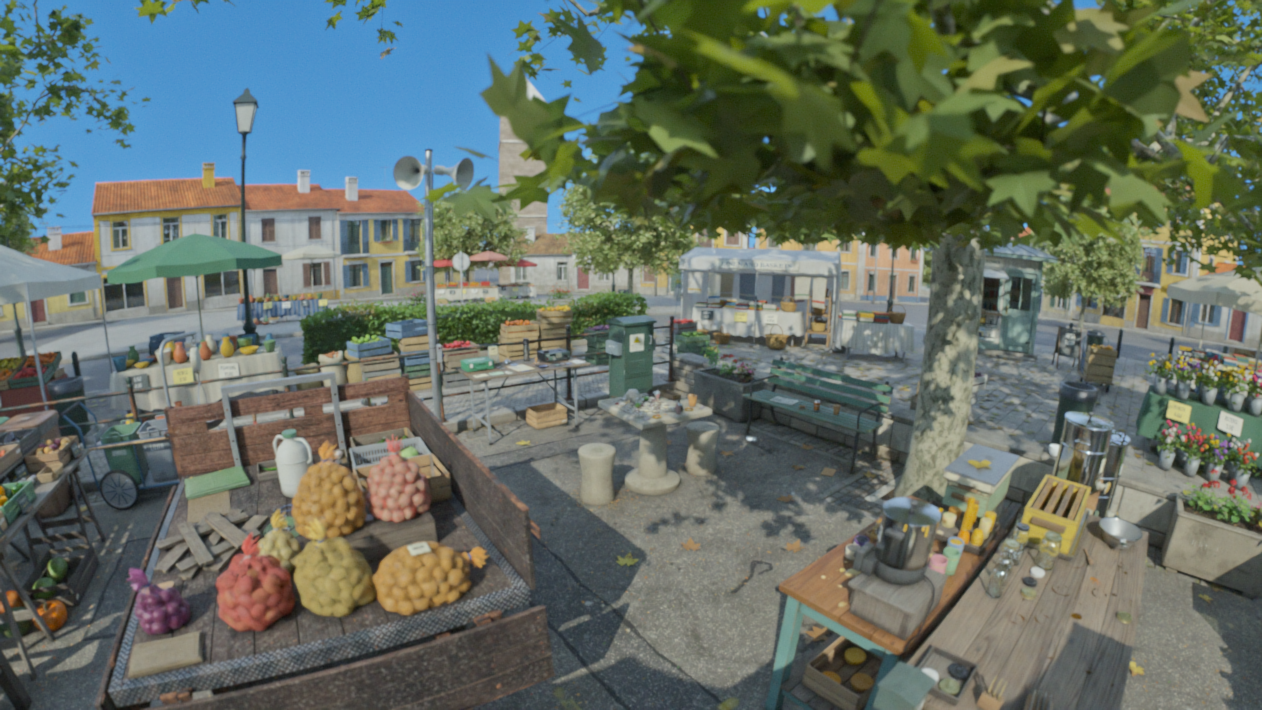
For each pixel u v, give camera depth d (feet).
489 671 5.566
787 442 18.474
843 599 5.964
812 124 2.143
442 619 5.415
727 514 13.351
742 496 14.364
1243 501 7.069
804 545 11.715
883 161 2.608
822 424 18.789
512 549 6.419
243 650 4.199
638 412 14.045
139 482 10.931
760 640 8.553
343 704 4.465
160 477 11.337
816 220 7.387
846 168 4.071
